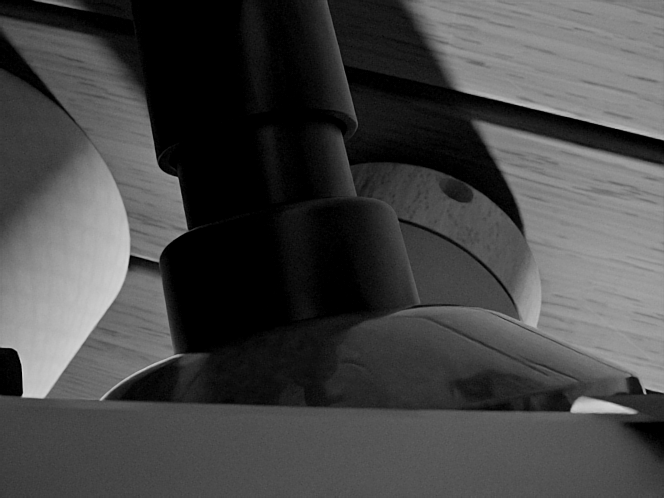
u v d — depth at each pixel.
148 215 0.388
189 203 0.142
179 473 0.062
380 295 0.133
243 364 0.116
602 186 0.331
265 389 0.111
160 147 0.143
